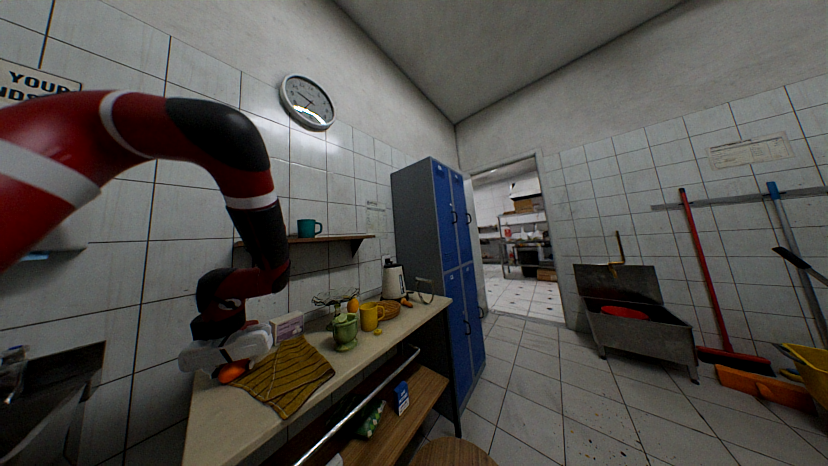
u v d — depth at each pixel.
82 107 0.233
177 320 0.580
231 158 0.294
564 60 1.916
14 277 0.416
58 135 0.220
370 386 0.964
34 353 0.420
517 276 4.146
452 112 2.587
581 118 1.868
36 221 0.198
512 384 1.255
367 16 1.406
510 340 1.758
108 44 0.557
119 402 0.489
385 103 1.591
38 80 0.468
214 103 0.279
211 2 0.764
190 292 0.609
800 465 0.749
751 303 1.242
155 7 0.642
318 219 0.981
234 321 0.472
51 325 0.439
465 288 1.351
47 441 0.328
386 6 1.355
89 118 0.237
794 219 1.162
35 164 0.199
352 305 0.882
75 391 0.389
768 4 1.246
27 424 0.367
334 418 0.761
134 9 0.605
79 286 0.471
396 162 1.588
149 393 0.524
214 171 0.302
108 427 0.473
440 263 1.129
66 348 0.448
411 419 0.771
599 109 1.781
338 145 1.149
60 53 0.497
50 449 0.343
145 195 0.569
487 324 2.099
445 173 1.377
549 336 1.772
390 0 1.323
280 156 0.882
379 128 1.480
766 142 1.230
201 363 0.465
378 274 1.247
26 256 0.395
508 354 1.562
